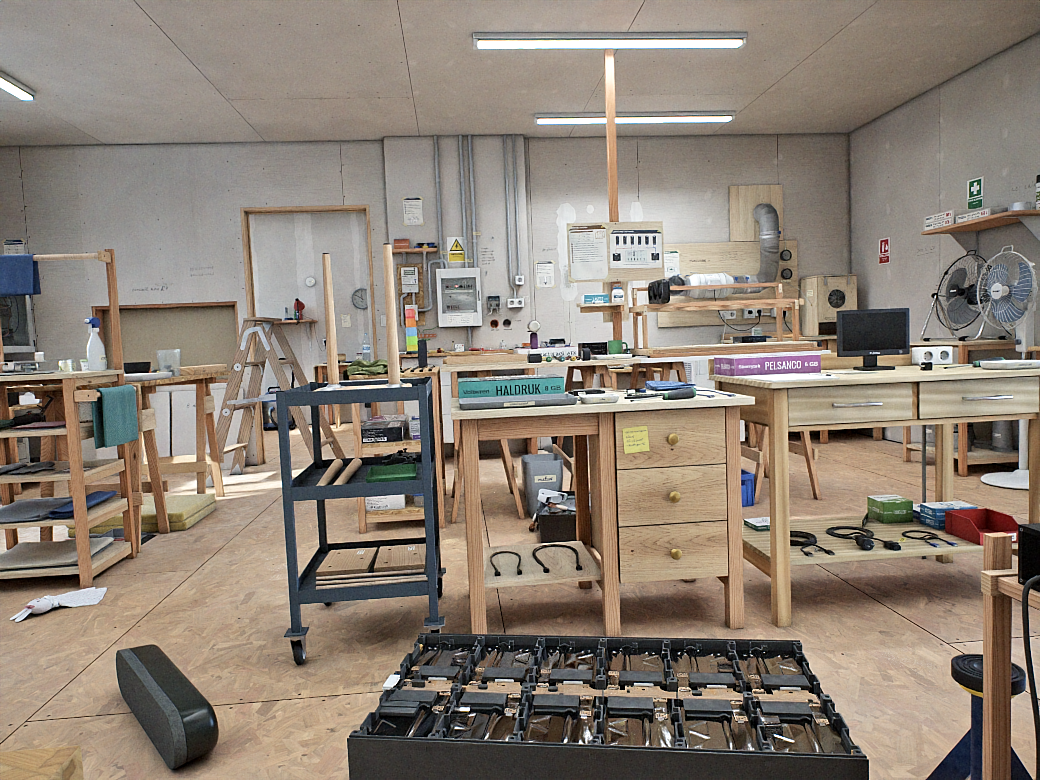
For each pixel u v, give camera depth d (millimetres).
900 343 2568
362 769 1410
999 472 4242
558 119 5268
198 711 1623
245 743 1702
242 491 4784
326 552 2548
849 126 5931
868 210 5904
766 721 1436
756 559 2403
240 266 5733
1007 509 3525
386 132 5565
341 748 1664
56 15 3453
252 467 5760
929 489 4019
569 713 1504
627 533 2182
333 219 8677
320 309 8733
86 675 2103
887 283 5695
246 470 5626
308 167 5731
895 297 5601
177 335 5853
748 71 4580
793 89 4959
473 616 2159
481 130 5616
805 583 2616
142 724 1785
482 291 5827
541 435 2147
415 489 2088
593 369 3715
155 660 1884
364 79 4444
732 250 6084
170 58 4009
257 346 5327
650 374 4384
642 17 3739
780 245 6121
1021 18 3947
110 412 2973
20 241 5564
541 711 1522
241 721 1804
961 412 2249
